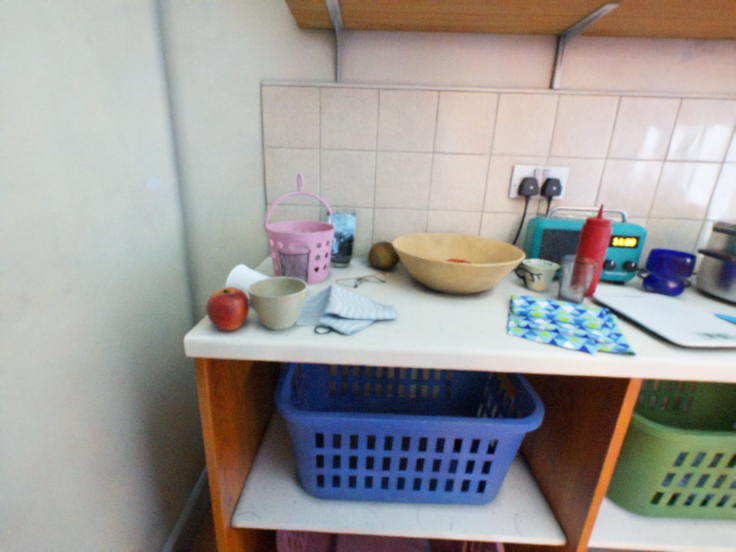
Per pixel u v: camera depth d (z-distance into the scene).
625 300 0.725
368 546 1.061
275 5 0.839
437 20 0.777
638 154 0.907
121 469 0.785
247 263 1.040
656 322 0.625
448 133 0.907
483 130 0.902
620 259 0.843
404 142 0.917
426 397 1.151
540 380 0.861
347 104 0.893
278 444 0.942
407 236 0.907
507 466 0.750
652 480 0.734
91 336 0.683
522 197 0.941
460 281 0.707
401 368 1.133
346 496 0.786
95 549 0.716
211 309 0.555
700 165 0.911
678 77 0.859
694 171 0.916
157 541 0.941
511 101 0.879
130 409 0.808
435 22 0.788
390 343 0.558
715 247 0.790
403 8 0.722
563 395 0.761
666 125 0.885
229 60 0.878
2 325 0.513
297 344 0.553
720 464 0.705
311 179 0.953
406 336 0.582
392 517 0.760
